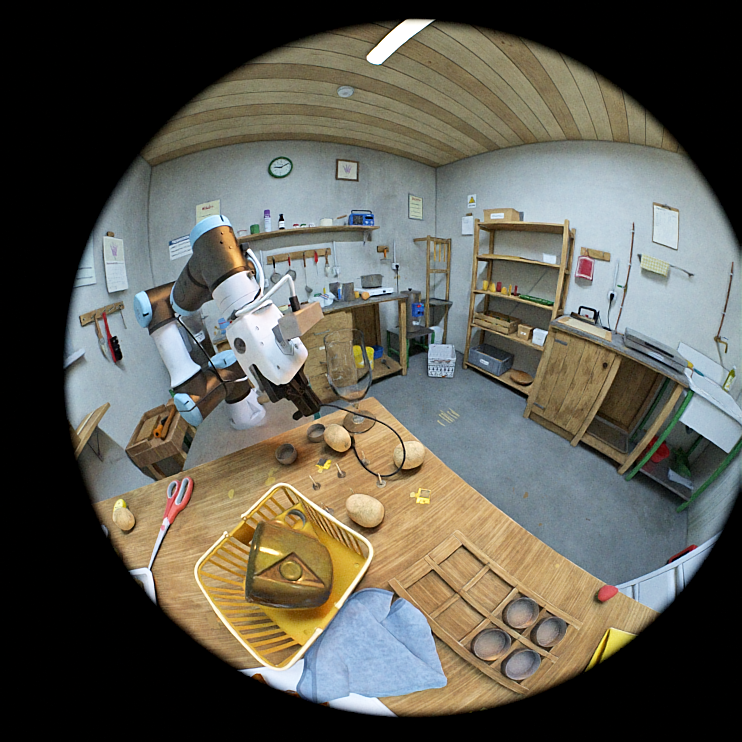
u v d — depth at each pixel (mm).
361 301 1510
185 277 146
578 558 543
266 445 319
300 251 1481
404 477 288
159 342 208
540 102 409
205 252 137
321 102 524
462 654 64
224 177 726
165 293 202
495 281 1934
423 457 293
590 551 548
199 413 283
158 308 190
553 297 1510
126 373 404
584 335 979
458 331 2593
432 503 249
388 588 145
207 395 308
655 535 399
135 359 500
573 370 1114
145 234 442
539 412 1414
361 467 302
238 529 123
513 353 2049
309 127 777
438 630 92
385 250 1953
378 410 428
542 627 72
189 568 79
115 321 310
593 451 1144
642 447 754
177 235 695
